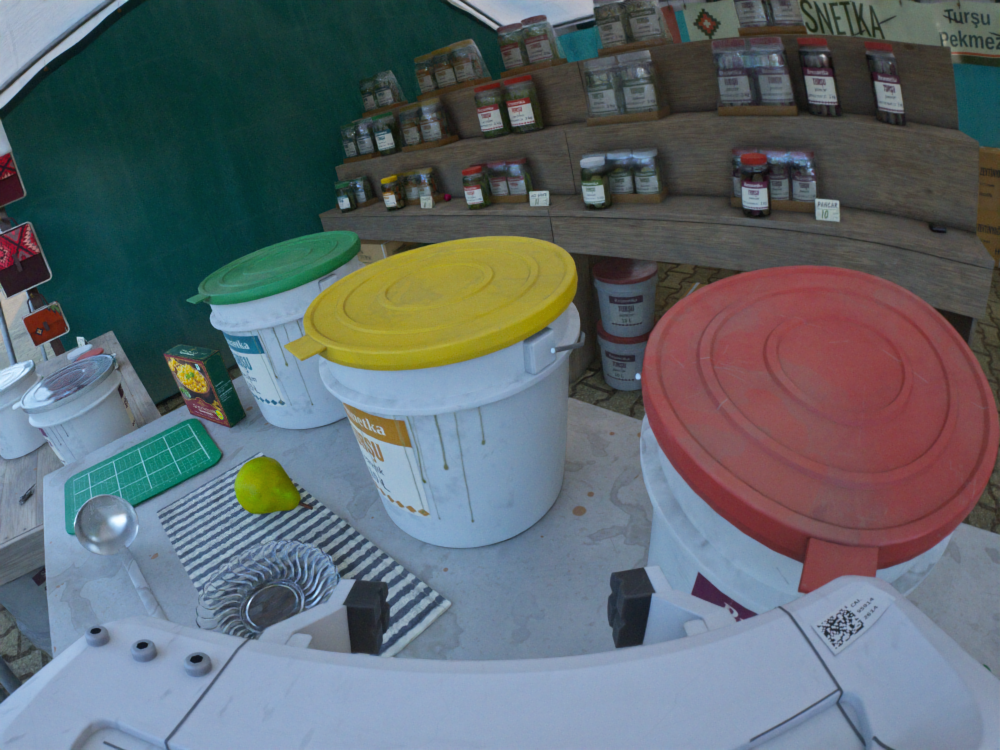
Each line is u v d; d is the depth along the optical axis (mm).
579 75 1597
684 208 1146
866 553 57
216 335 2998
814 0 1323
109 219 2605
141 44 2521
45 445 1360
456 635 332
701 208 1100
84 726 66
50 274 2268
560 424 385
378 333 373
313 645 105
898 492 59
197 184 2822
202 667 84
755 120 917
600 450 457
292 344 406
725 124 1017
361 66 3221
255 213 3013
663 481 194
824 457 105
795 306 190
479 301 365
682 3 2407
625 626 91
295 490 541
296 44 2957
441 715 64
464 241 519
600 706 53
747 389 164
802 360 155
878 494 69
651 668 56
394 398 363
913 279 428
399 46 3352
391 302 420
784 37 796
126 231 2661
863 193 632
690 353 208
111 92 2481
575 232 1498
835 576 64
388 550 448
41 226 2422
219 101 2788
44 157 2370
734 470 133
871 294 147
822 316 167
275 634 109
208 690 79
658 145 1261
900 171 461
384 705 70
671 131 1198
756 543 117
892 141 460
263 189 3020
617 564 325
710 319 224
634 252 1317
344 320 416
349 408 425
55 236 2466
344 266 656
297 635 107
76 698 74
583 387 1730
